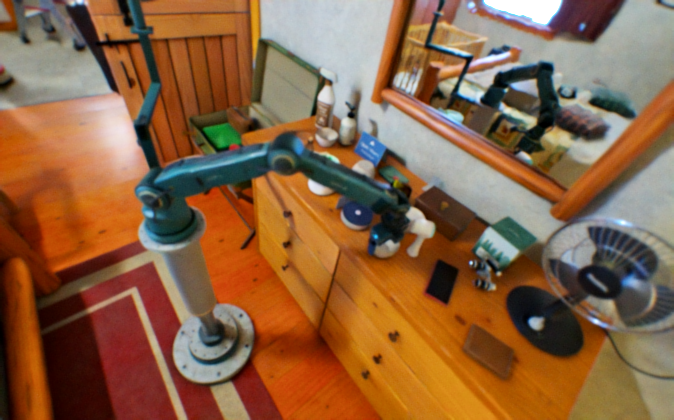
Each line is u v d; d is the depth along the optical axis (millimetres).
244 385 1390
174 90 1876
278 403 1363
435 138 1167
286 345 1546
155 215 745
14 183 2054
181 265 908
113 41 1534
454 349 767
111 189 2136
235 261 1857
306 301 1500
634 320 633
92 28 1755
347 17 1287
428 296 861
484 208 1114
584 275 665
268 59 1848
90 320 1498
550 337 801
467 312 848
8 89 2847
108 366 1370
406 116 1237
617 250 633
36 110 2673
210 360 1361
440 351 775
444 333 794
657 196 736
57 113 2685
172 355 1438
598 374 1010
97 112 2779
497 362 741
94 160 2322
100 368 1361
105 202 2045
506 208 1047
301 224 1202
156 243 807
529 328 809
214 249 1898
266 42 1700
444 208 1035
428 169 1249
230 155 669
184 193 718
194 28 1722
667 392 872
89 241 1817
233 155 664
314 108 1551
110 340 1447
